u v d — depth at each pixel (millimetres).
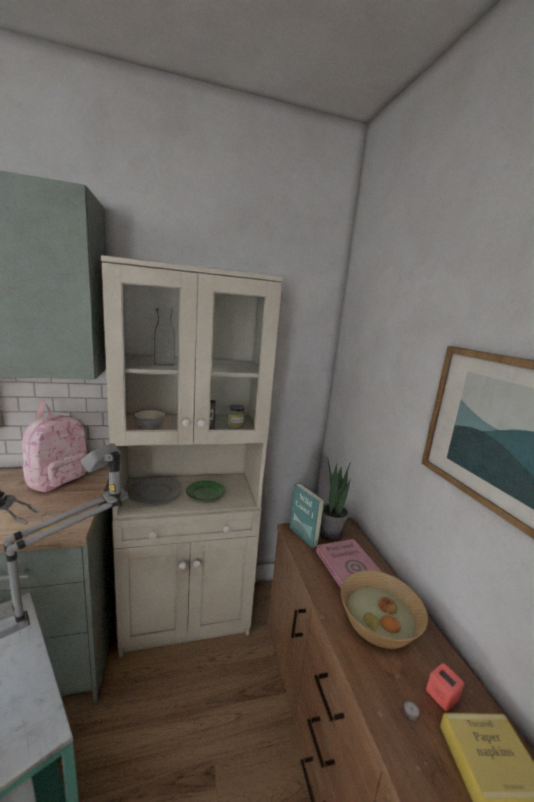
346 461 1875
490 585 1011
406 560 1378
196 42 1277
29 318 1293
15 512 1406
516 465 931
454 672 1034
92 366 1396
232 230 1698
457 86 1159
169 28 1223
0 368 1315
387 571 1422
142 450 1862
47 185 1196
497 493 984
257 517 1723
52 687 963
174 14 1161
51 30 1284
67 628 1412
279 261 1796
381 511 1550
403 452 1406
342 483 1513
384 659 1054
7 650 1050
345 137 1709
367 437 1673
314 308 1915
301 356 1976
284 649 1556
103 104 1438
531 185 910
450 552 1159
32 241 1230
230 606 1849
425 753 834
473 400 1069
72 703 1557
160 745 1439
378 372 1589
